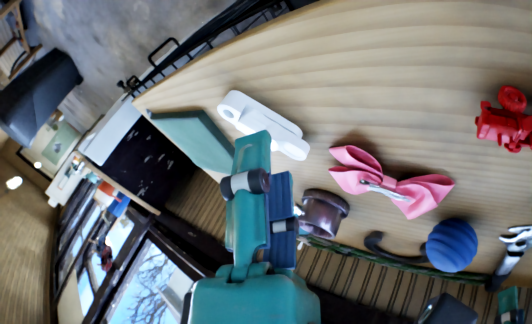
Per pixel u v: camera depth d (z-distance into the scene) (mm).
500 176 116
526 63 55
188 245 923
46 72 1699
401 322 382
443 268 169
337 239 463
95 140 341
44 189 5244
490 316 267
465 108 100
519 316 107
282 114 196
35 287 1614
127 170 992
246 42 143
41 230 3040
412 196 180
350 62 121
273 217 167
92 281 1378
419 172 167
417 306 396
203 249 871
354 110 152
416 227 250
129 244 1266
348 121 164
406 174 179
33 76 1619
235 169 138
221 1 774
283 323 71
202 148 335
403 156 163
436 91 104
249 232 107
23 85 1534
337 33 109
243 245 102
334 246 503
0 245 1568
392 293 453
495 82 76
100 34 1306
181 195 1264
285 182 183
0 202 2344
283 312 74
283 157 263
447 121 115
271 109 197
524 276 192
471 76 83
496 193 130
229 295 85
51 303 1526
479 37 66
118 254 1273
